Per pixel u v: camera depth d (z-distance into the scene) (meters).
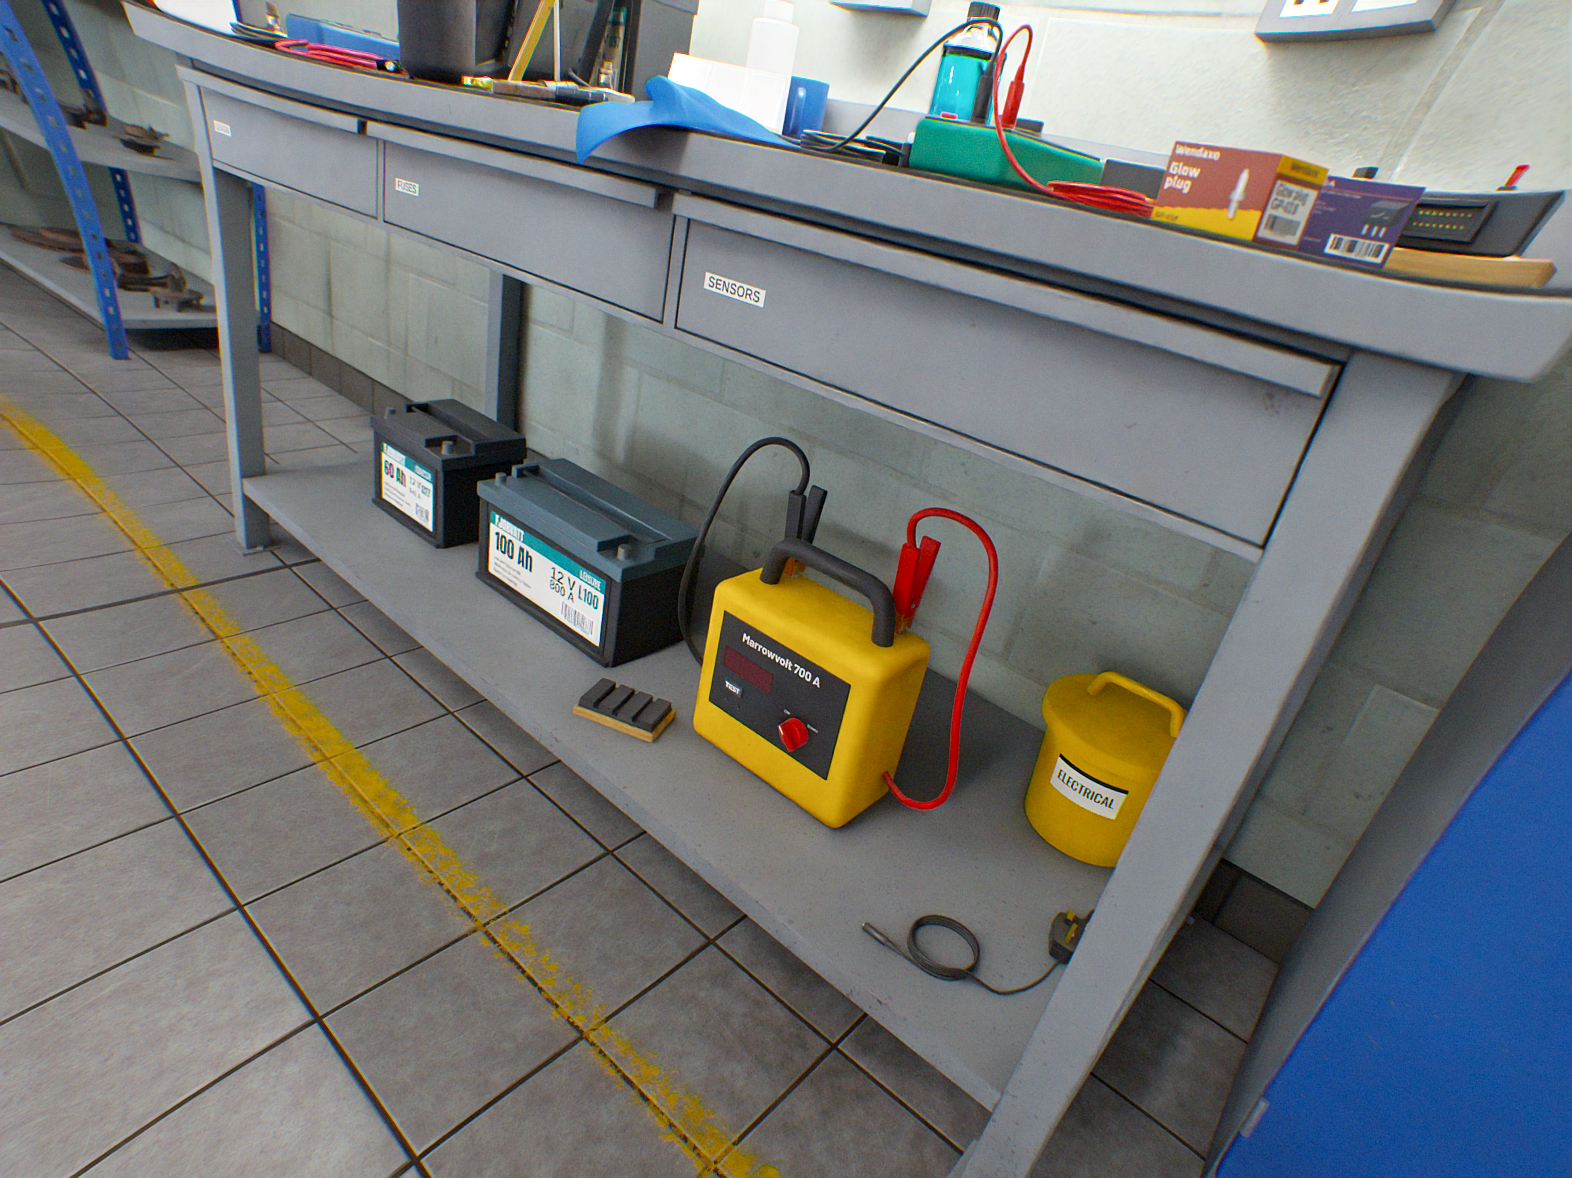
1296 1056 0.783
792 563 1.127
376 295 2.381
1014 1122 0.792
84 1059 0.856
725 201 0.814
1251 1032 1.108
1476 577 0.979
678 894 1.154
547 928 1.070
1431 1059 0.718
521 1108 0.867
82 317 2.877
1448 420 0.914
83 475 1.894
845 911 0.968
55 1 3.169
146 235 3.415
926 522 1.431
